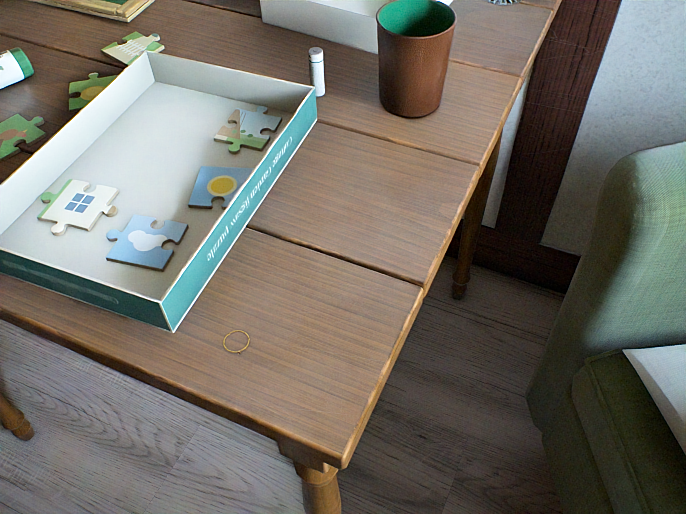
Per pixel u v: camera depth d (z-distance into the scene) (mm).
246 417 420
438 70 585
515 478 1119
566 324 823
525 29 726
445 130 609
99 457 1160
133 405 1227
